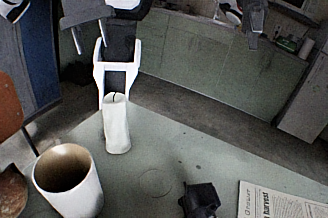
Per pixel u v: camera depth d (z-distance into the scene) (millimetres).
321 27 1565
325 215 348
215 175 359
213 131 1717
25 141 951
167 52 1959
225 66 1884
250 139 1801
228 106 2200
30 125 1064
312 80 1581
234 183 357
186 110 1856
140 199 272
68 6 225
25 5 233
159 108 1746
